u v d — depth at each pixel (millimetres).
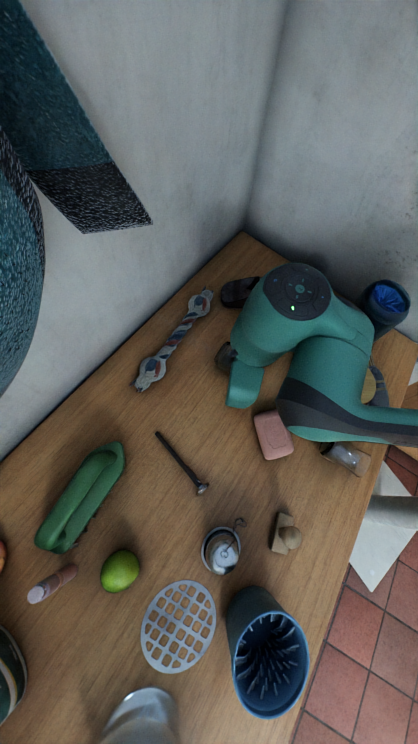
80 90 255
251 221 765
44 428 475
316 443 583
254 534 490
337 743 968
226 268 708
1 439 425
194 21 314
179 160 418
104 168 192
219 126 453
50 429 477
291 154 586
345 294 792
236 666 361
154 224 451
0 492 428
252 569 469
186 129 395
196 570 450
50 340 397
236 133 505
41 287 189
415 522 965
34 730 347
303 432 319
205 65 361
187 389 562
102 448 453
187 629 418
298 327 291
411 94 434
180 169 431
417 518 953
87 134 173
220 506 494
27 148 173
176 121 371
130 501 464
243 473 525
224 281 690
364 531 1258
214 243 687
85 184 199
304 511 525
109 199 212
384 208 575
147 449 501
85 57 245
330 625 1100
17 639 373
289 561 487
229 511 494
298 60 470
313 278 295
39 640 378
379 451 611
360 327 336
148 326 595
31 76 146
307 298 286
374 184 552
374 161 523
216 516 486
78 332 439
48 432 475
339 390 308
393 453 1460
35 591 323
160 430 519
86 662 380
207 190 528
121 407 518
